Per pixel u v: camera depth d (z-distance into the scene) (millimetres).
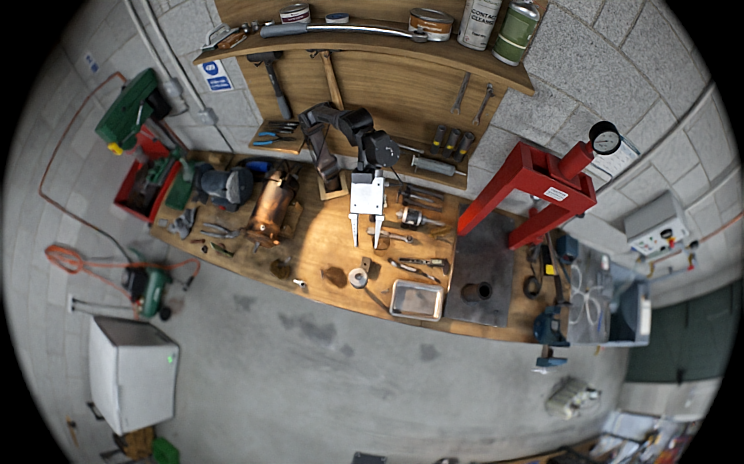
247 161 1088
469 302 874
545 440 1278
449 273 929
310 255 945
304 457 1310
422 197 1021
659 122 234
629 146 390
